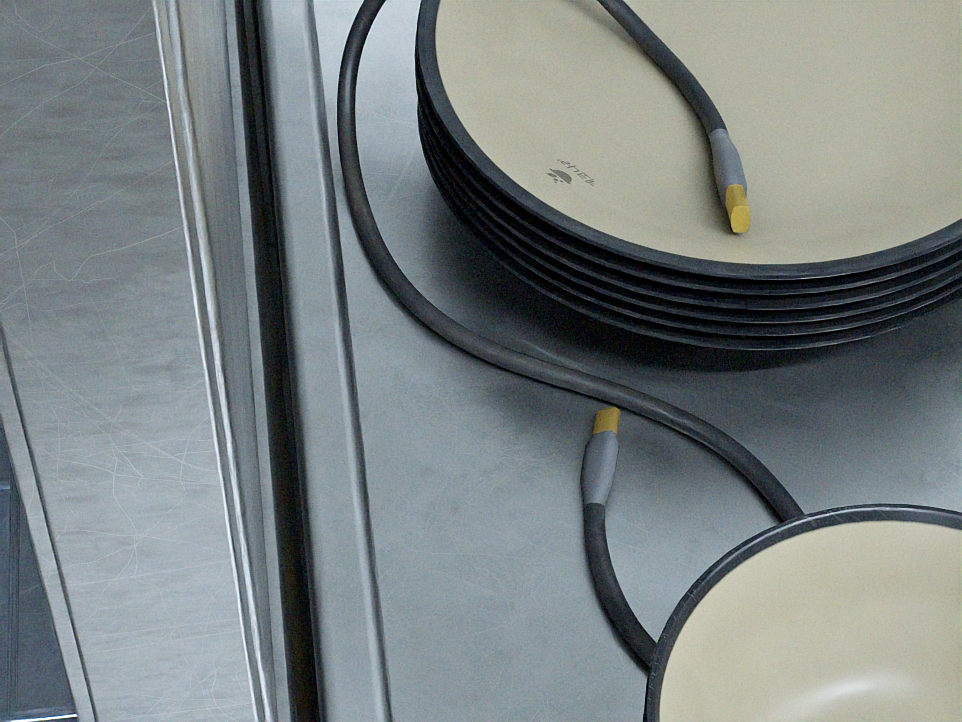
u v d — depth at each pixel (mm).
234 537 512
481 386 763
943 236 723
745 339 740
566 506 731
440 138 762
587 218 734
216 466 485
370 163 832
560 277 748
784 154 777
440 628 701
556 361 770
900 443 747
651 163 774
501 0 813
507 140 763
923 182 759
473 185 757
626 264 724
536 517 728
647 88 798
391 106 851
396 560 717
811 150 778
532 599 708
